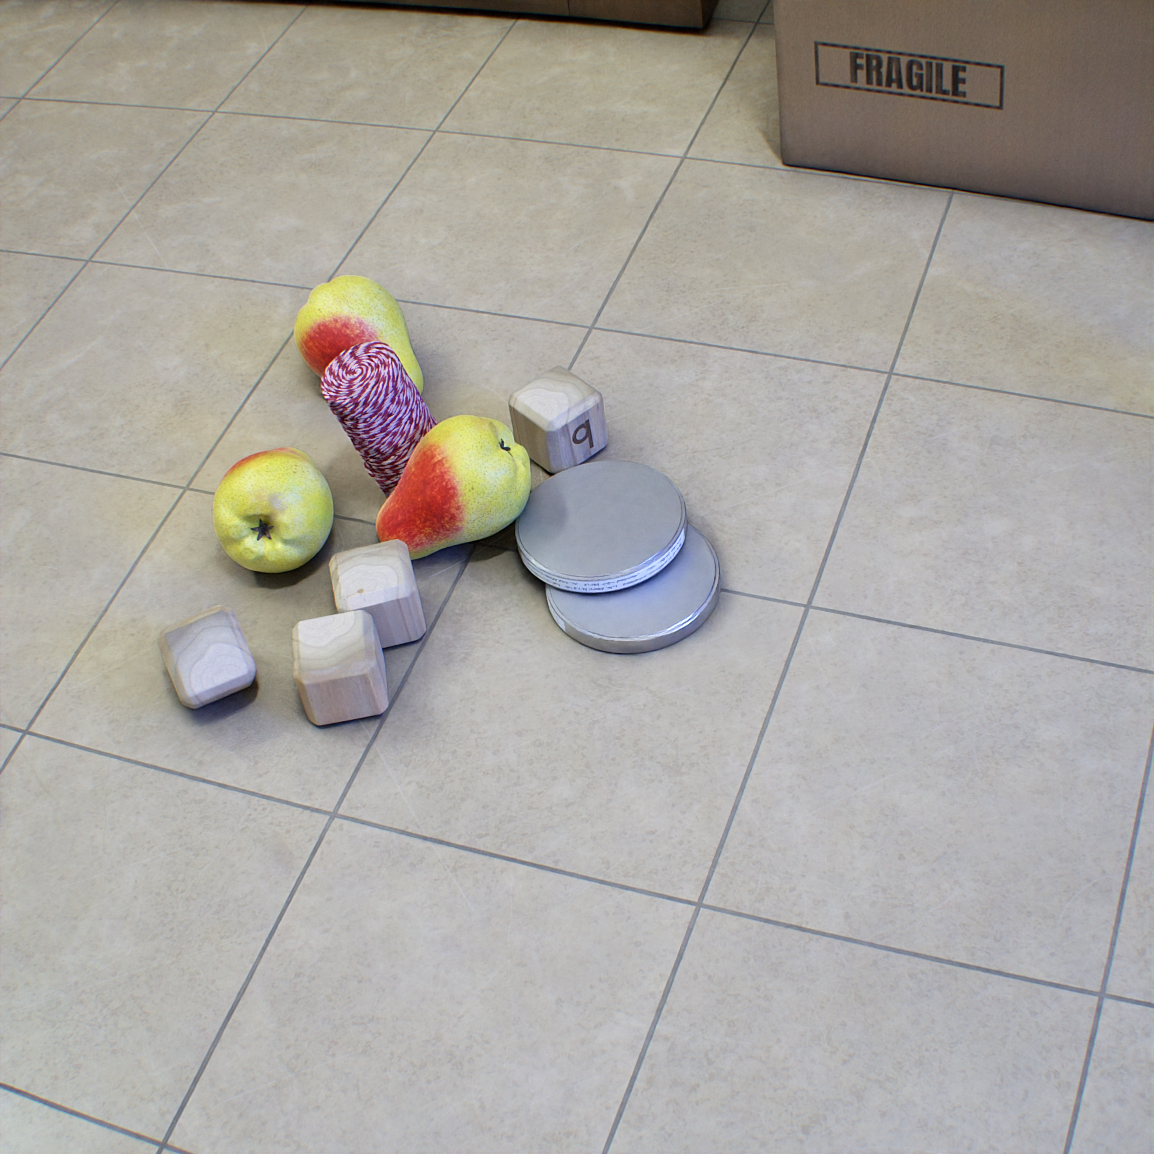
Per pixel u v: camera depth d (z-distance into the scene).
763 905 0.881
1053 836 0.887
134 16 1.579
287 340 1.222
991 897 0.868
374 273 1.263
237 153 1.393
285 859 0.930
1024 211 1.234
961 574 1.013
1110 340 1.134
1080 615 0.982
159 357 1.227
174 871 0.932
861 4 1.176
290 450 1.085
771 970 0.855
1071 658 0.963
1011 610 0.991
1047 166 1.213
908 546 1.032
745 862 0.899
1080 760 0.917
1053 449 1.072
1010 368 1.125
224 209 1.341
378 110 1.411
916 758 0.930
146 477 1.144
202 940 0.901
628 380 1.155
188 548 1.095
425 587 1.051
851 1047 0.822
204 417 1.177
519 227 1.280
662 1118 0.809
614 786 0.940
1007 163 1.224
